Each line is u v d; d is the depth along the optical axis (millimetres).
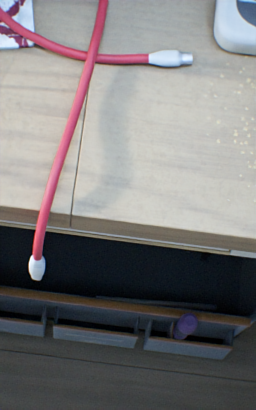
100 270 1623
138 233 797
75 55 800
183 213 776
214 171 787
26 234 1632
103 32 814
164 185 782
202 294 1620
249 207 780
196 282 1625
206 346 1480
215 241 792
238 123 799
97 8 820
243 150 793
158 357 1601
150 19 819
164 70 808
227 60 813
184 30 818
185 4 825
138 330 1480
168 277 1625
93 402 1577
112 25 816
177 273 1628
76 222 789
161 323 1515
